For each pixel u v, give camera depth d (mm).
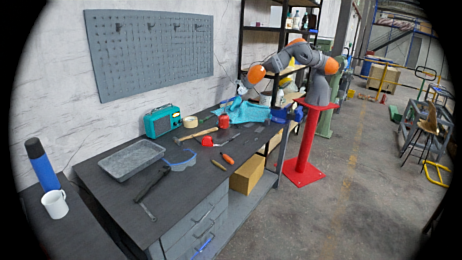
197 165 1023
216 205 1017
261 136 1330
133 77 1096
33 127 760
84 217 691
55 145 864
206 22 1422
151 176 931
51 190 749
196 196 835
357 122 3683
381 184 2118
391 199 1904
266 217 1717
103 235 636
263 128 1428
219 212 1072
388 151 2768
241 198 1670
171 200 808
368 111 4279
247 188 1656
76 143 950
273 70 1524
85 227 654
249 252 1424
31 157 661
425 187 2043
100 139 1057
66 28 761
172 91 1387
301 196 1953
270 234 1566
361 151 2748
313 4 2207
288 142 2901
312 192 2006
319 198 1932
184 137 1232
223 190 1033
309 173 2262
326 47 3394
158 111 1246
